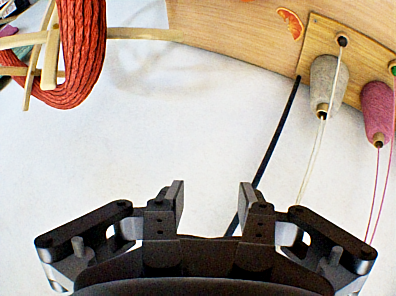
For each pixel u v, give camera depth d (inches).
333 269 2.66
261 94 21.05
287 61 20.59
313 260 3.36
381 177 15.41
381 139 13.13
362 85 16.55
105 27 5.75
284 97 20.75
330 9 13.96
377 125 13.37
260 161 17.29
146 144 18.71
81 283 2.22
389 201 14.10
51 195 16.52
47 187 16.93
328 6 13.86
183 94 21.49
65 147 19.05
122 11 33.74
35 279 12.52
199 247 3.23
